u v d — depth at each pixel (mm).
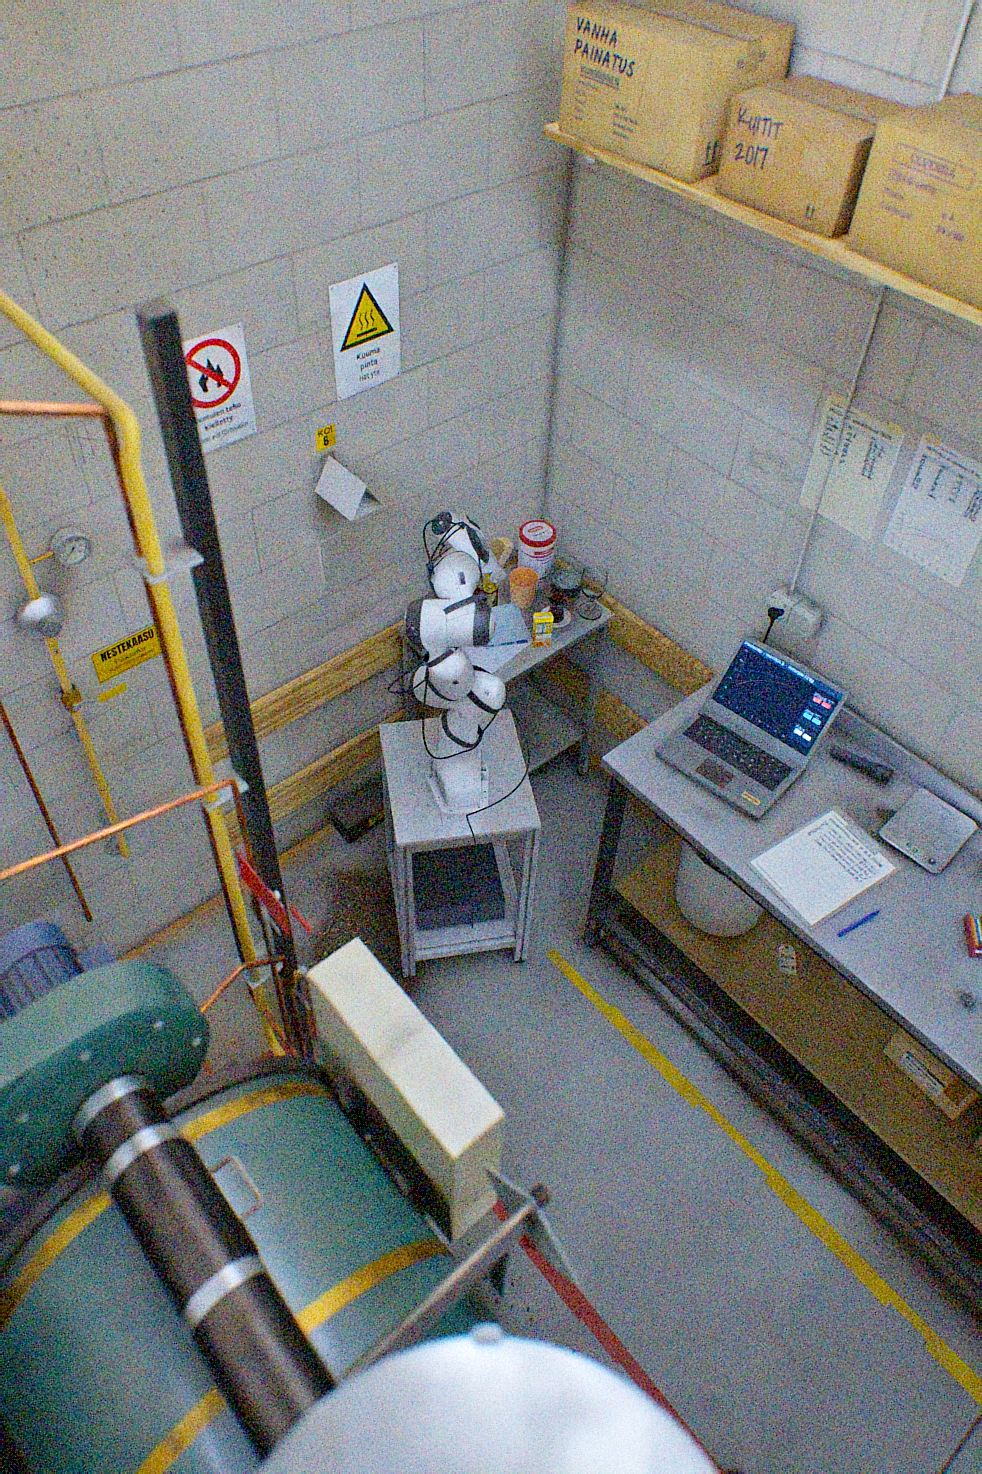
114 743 2890
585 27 2217
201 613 1639
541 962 3447
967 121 1842
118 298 2194
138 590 2652
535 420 3316
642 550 3295
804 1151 3045
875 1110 2904
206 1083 1626
